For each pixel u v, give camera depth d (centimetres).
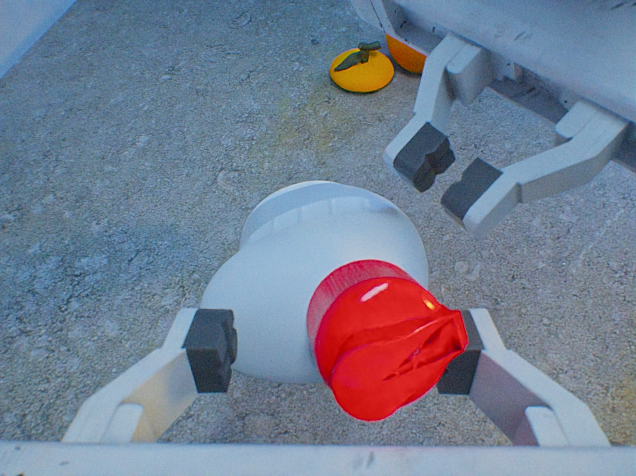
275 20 68.5
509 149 51.5
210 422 36.2
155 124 56.4
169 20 69.8
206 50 64.9
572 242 44.2
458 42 13.7
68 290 43.6
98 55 65.4
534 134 52.7
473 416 35.6
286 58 63.0
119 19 70.6
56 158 53.8
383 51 62.9
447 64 13.7
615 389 36.3
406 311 9.3
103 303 42.6
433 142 13.3
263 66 62.2
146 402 9.7
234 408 36.8
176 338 10.7
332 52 63.3
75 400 37.6
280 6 70.7
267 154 52.7
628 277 41.8
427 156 13.5
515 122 54.0
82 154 54.0
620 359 37.6
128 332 40.9
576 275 42.2
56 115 58.3
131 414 8.7
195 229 47.1
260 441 35.3
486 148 51.8
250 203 48.7
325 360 9.3
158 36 67.4
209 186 50.3
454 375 10.9
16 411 37.3
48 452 7.3
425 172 13.8
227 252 45.3
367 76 56.4
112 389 9.3
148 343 40.2
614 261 42.9
